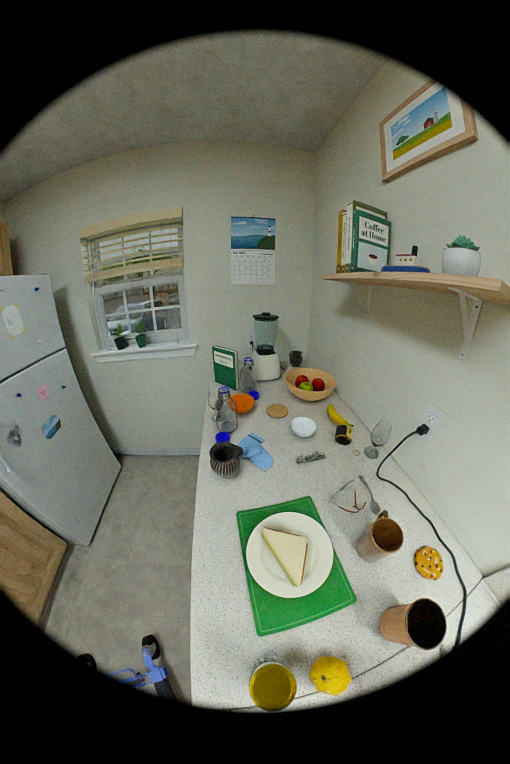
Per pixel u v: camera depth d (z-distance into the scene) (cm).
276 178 81.6
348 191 59.6
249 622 17.9
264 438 67.2
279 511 40.9
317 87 28.8
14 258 61.7
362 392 74.6
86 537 68.2
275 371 107.2
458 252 20.3
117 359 112.9
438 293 35.2
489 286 14.1
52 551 46.8
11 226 50.6
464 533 22.5
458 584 14.4
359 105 30.9
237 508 42.1
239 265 103.5
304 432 69.0
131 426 140.1
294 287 114.7
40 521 49.7
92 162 53.4
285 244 101.8
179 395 134.8
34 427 56.2
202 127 53.2
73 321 95.5
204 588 23.4
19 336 49.8
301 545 29.0
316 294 111.3
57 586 38.1
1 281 35.7
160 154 63.2
